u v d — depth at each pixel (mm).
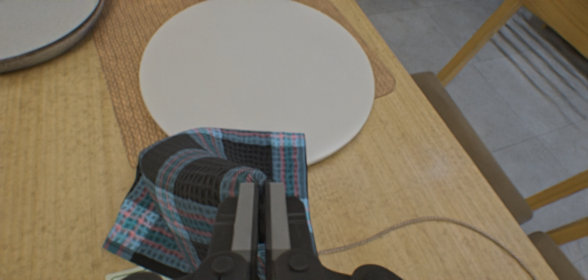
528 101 1493
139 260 249
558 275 592
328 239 286
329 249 279
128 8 407
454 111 782
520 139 1356
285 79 363
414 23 1698
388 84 400
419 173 339
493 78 1547
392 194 320
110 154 300
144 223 264
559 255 614
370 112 375
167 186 189
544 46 1757
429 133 370
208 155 202
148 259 250
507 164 1273
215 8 412
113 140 308
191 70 351
